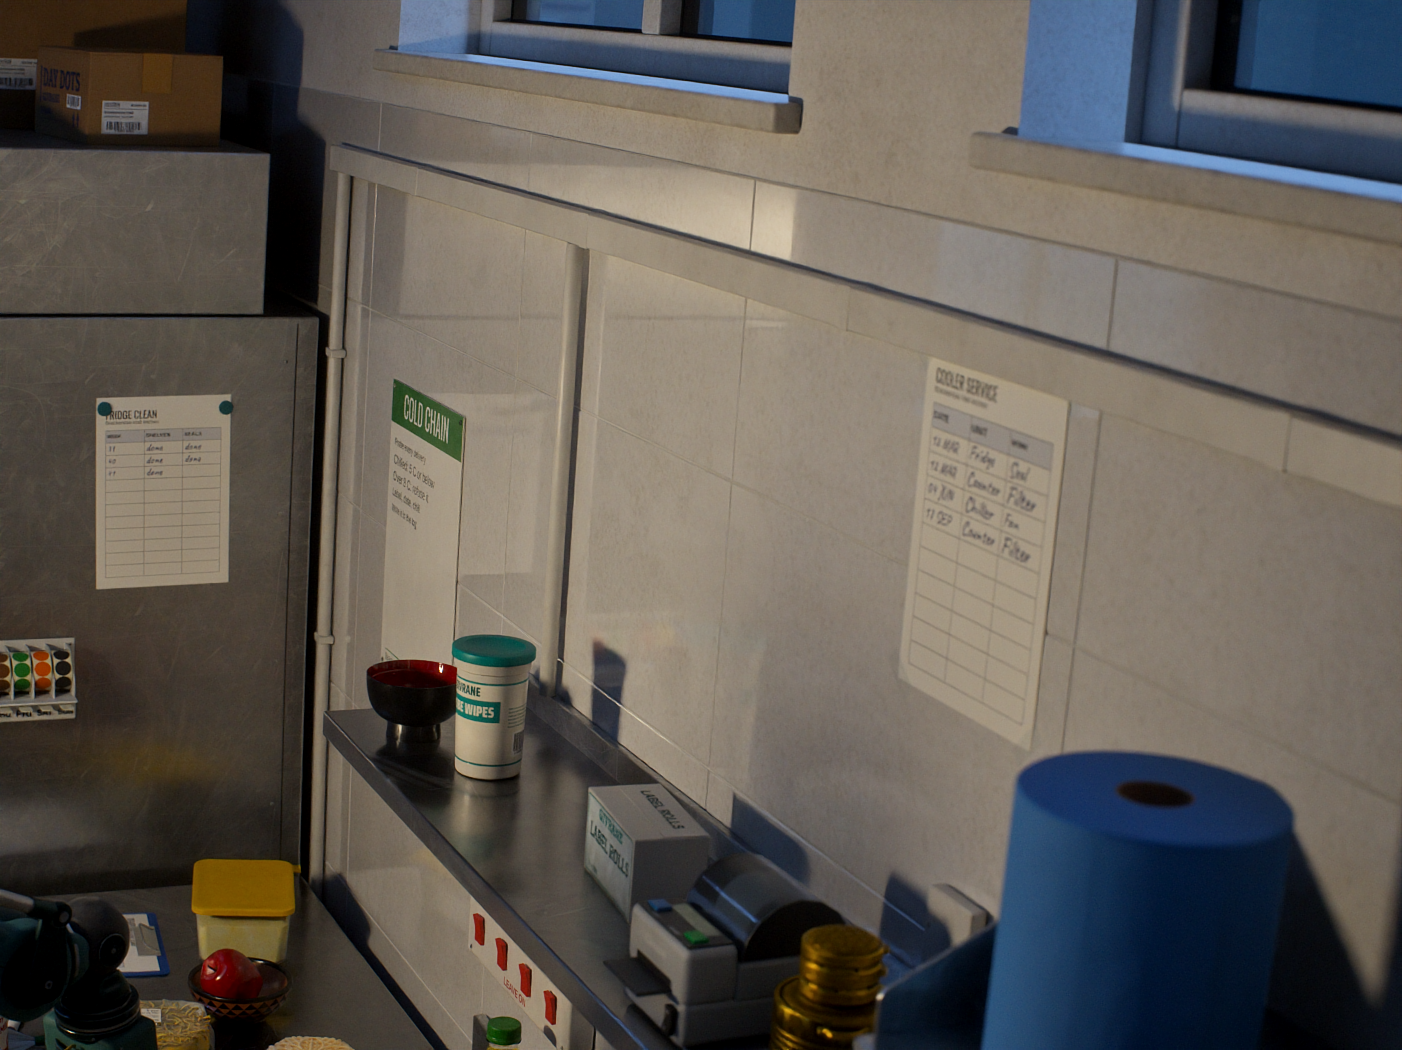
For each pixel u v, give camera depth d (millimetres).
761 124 2141
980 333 1815
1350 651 1465
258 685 3586
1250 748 1560
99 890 3545
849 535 2065
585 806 2433
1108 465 1705
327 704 3564
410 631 3186
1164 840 1270
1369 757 1450
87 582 3426
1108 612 1710
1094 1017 1296
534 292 2740
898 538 1987
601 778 2526
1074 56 1812
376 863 3381
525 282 2765
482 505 2920
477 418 2929
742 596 2262
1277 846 1298
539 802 2433
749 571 2247
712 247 2260
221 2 4135
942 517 1917
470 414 2952
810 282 2068
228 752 3589
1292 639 1518
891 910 2013
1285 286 1520
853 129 2044
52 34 3619
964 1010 1485
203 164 3358
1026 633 1807
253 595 3549
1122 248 1686
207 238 3387
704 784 2351
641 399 2467
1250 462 1554
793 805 2176
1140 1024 1288
